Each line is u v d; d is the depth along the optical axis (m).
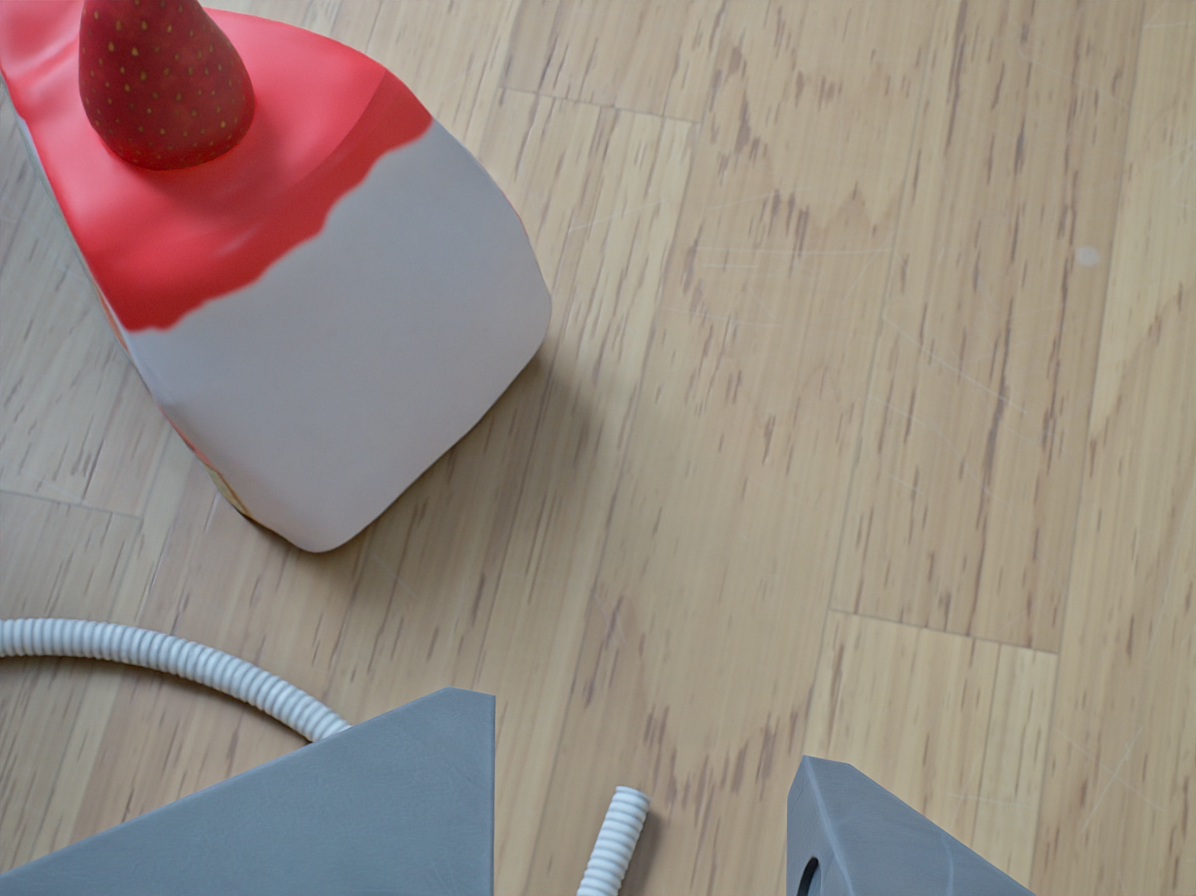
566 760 0.366
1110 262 0.408
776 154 0.418
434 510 0.386
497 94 0.423
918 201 0.414
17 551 0.382
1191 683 0.373
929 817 0.363
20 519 0.384
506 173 0.415
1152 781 0.366
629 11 0.432
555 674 0.373
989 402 0.396
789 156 0.418
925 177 0.416
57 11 0.355
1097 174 0.417
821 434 0.393
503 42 0.428
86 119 0.341
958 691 0.372
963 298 0.405
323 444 0.361
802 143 0.419
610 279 0.406
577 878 0.358
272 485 0.360
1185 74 0.427
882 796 0.179
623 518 0.385
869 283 0.406
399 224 0.357
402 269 0.359
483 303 0.372
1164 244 0.410
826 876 0.167
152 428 0.392
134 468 0.389
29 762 0.365
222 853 0.143
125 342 0.345
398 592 0.379
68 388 0.395
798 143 0.419
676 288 0.405
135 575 0.380
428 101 0.422
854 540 0.384
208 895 0.138
